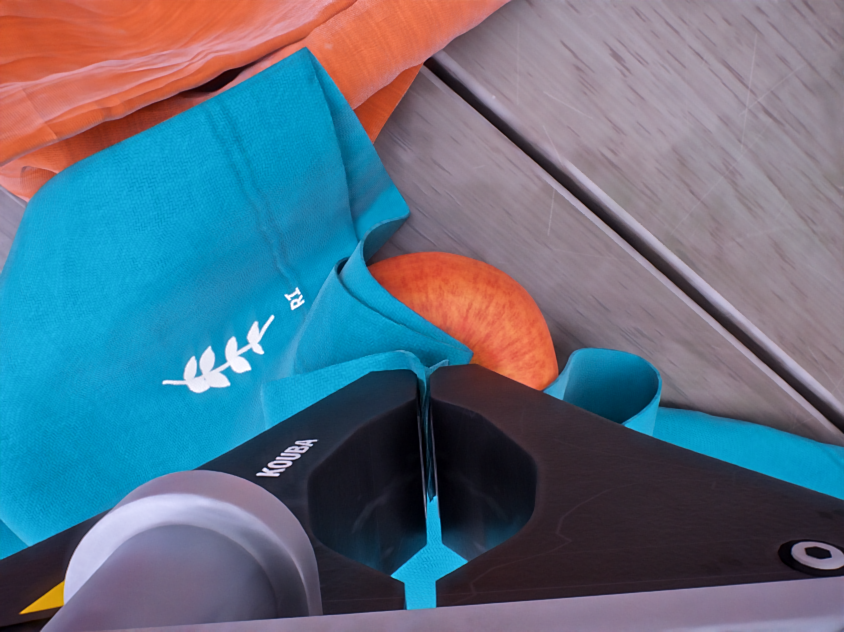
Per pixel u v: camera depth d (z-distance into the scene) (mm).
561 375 153
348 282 142
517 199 195
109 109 131
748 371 205
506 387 105
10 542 185
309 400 131
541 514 61
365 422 93
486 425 91
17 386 158
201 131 138
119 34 165
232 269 168
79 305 152
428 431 111
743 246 202
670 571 50
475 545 99
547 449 77
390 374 120
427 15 158
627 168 198
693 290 207
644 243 202
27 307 151
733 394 205
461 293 142
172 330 173
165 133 137
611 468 70
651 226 199
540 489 67
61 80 134
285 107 141
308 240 178
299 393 131
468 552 101
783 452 195
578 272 198
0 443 162
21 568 58
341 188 167
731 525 56
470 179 194
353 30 151
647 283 200
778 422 207
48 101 130
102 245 146
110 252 147
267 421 137
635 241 206
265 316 188
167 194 143
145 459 181
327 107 146
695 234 201
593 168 197
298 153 149
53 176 152
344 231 186
